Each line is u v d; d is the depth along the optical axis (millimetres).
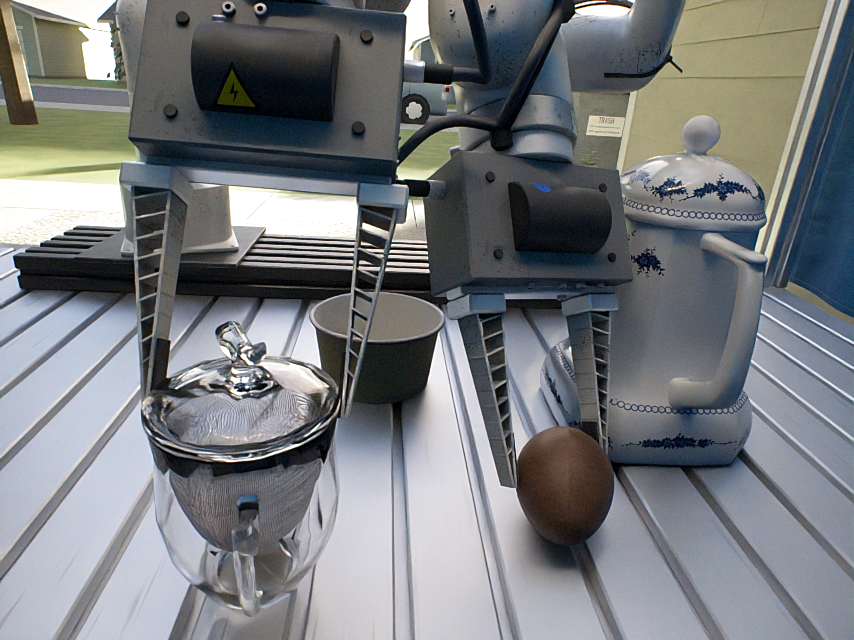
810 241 842
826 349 643
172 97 267
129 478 373
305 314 647
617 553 338
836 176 797
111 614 280
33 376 484
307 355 551
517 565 325
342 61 273
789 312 750
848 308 753
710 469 420
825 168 817
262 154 269
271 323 616
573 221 337
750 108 2266
